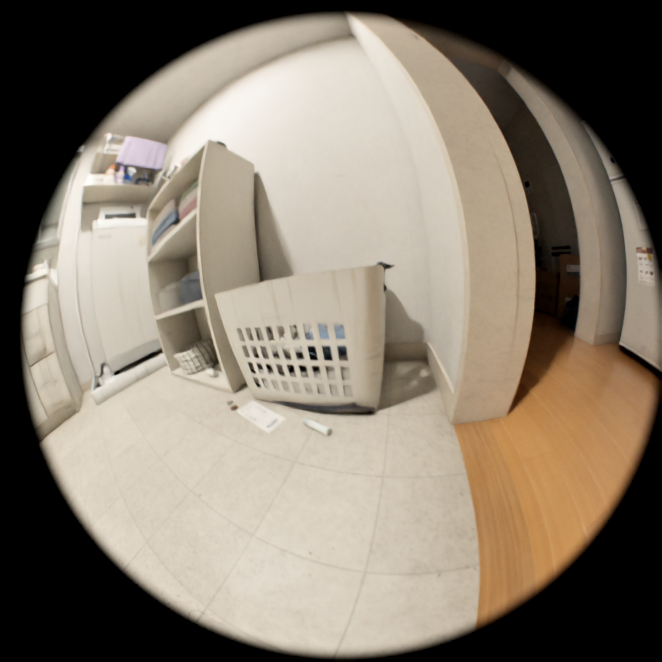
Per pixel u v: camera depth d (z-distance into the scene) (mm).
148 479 139
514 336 218
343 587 63
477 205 175
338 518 161
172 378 590
